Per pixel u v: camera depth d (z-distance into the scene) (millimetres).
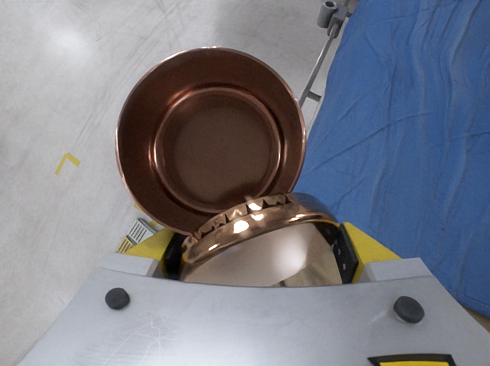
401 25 332
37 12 1659
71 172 1258
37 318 1065
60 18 1618
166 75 95
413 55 315
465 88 297
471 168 268
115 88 1369
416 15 336
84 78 1419
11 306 1089
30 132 1357
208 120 127
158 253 85
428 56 314
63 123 1346
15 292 1106
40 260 1143
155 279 56
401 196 268
